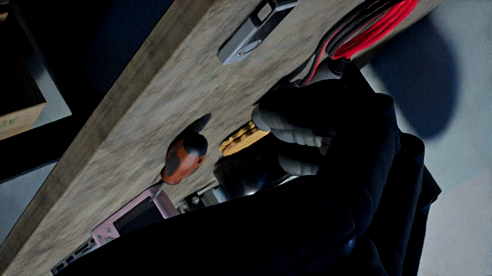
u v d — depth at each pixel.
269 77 0.497
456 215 0.703
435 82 0.670
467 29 0.627
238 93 0.486
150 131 0.438
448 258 0.727
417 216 0.193
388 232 0.155
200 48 0.343
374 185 0.146
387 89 0.712
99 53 1.050
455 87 0.656
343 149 0.152
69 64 1.090
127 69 0.360
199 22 0.311
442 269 0.737
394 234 0.155
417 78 0.683
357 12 0.451
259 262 0.126
